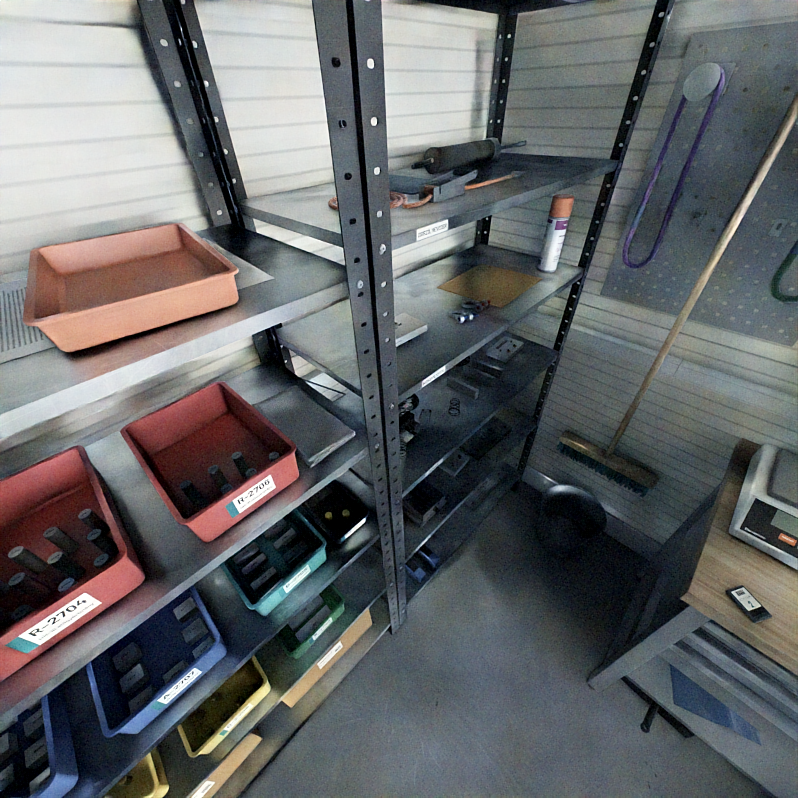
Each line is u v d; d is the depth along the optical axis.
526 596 1.638
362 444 0.753
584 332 1.398
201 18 0.668
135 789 0.870
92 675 0.685
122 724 0.629
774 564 0.847
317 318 1.024
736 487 1.012
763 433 1.176
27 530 0.619
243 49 0.731
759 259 0.977
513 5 1.044
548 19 1.061
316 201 0.741
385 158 0.467
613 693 1.366
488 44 1.171
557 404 1.699
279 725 1.221
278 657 1.070
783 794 1.029
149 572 0.559
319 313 1.048
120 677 0.748
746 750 1.099
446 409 1.227
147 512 0.642
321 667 1.277
